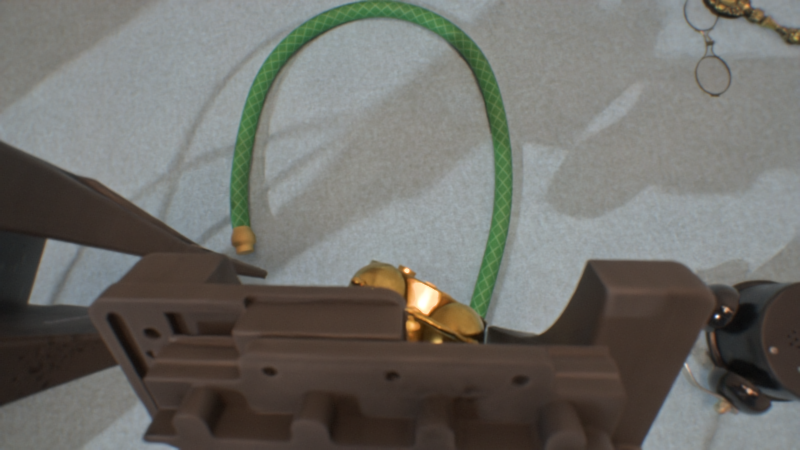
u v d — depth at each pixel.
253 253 0.370
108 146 0.401
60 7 0.437
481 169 0.371
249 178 0.385
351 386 0.067
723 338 0.314
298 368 0.066
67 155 0.402
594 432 0.068
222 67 0.409
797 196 0.347
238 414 0.073
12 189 0.092
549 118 0.375
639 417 0.096
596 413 0.067
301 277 0.363
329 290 0.077
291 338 0.067
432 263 0.358
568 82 0.381
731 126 0.362
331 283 0.360
